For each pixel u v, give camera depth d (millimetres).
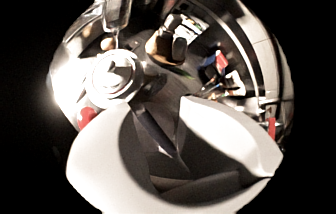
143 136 214
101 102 102
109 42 146
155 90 188
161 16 277
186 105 65
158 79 176
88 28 64
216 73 364
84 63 137
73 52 74
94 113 132
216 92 384
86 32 70
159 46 166
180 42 157
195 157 59
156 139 157
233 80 311
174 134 258
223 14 136
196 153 57
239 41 214
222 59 314
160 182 1035
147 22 250
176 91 276
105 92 101
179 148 87
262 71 231
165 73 264
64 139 347
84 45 107
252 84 351
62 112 410
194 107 52
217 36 280
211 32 279
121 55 118
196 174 56
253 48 175
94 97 96
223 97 417
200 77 338
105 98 104
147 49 182
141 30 236
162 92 254
